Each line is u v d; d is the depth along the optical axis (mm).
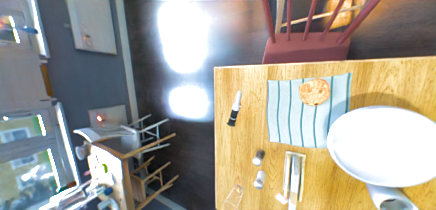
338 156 385
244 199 649
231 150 634
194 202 1990
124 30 1987
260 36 1167
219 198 726
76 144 1648
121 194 1347
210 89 1506
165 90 1855
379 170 354
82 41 1550
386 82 362
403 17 788
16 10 1298
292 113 483
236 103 539
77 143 1655
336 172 452
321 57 640
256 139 566
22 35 1340
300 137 484
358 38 890
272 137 531
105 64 1832
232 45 1298
